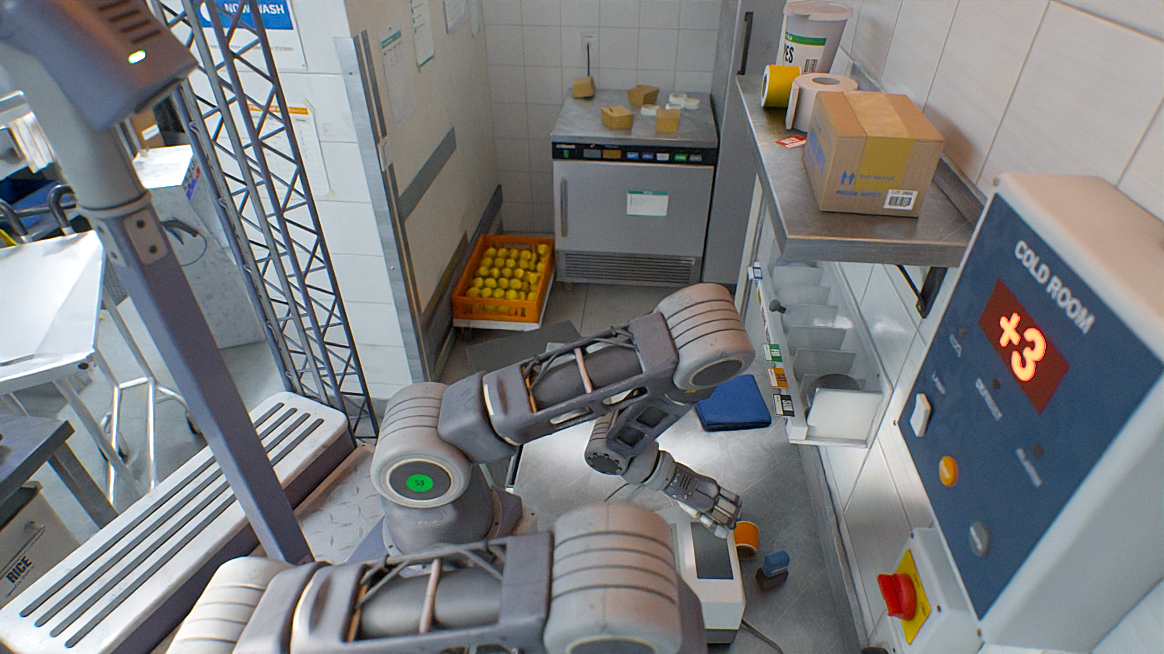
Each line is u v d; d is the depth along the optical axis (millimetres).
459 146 2939
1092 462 391
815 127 779
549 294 3385
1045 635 484
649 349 696
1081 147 543
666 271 3210
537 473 1272
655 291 3414
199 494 871
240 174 2007
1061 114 572
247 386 2791
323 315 2330
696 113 3043
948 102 789
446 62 2681
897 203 701
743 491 1239
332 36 1719
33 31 388
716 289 710
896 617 682
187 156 2755
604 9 3140
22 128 3196
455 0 2737
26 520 1402
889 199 700
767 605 1051
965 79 750
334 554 864
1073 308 416
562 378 719
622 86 3358
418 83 2371
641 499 1223
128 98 416
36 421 1381
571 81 3366
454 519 771
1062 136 569
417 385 777
